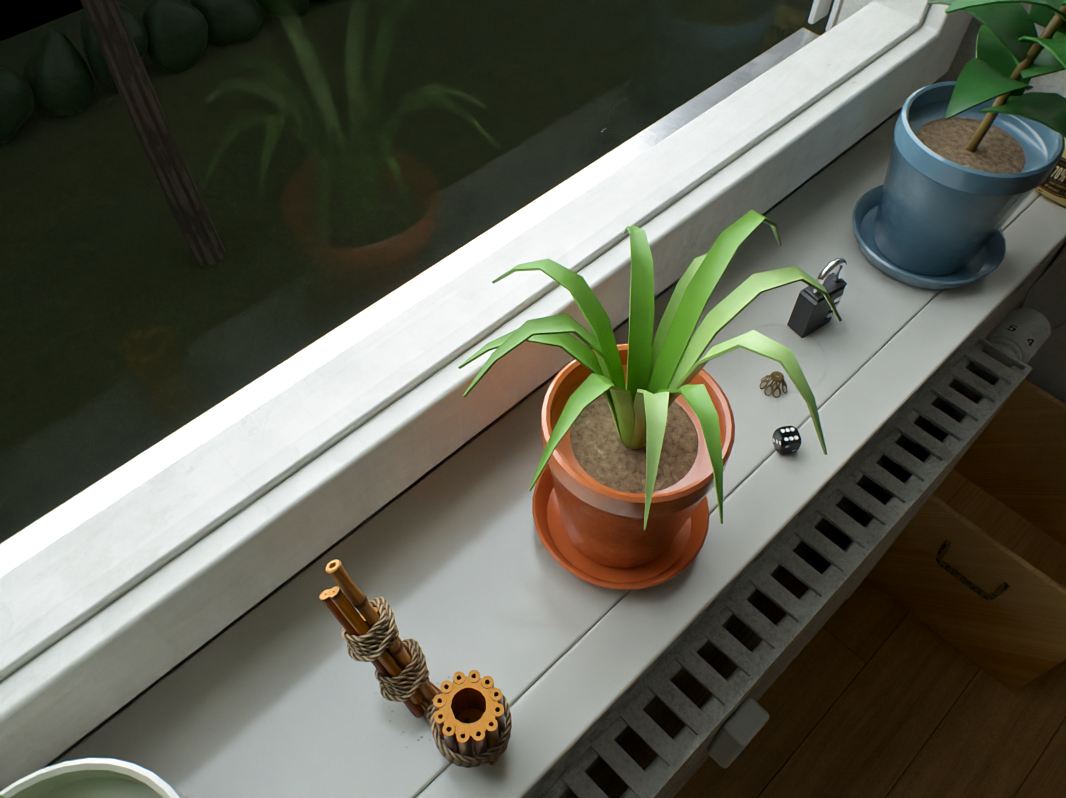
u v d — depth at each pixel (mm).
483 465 640
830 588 731
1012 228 794
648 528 511
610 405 487
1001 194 651
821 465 641
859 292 745
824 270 666
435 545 601
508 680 545
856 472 804
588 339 432
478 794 506
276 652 556
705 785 1348
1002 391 860
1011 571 1272
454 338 562
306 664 551
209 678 546
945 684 1442
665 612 573
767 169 690
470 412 579
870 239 777
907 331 719
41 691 433
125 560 468
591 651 557
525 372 602
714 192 656
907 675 1451
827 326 722
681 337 470
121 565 466
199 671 548
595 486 479
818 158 757
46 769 391
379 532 607
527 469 638
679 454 518
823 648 1478
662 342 491
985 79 608
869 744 1385
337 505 529
